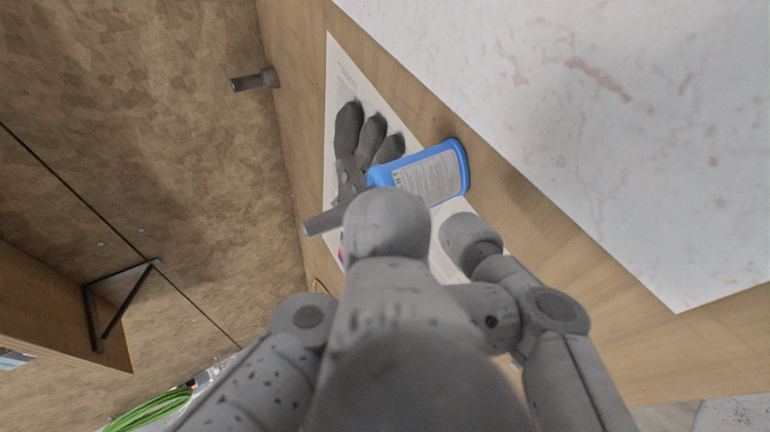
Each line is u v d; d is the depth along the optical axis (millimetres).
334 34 273
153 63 405
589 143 130
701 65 94
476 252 126
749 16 83
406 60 205
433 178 185
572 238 157
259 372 71
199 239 690
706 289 116
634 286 140
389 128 258
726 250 107
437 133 211
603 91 119
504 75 150
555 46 126
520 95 148
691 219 111
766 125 88
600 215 138
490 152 179
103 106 409
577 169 139
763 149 91
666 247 122
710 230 108
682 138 105
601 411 69
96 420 1043
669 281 126
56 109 384
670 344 137
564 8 118
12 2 305
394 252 74
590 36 115
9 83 344
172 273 721
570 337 87
